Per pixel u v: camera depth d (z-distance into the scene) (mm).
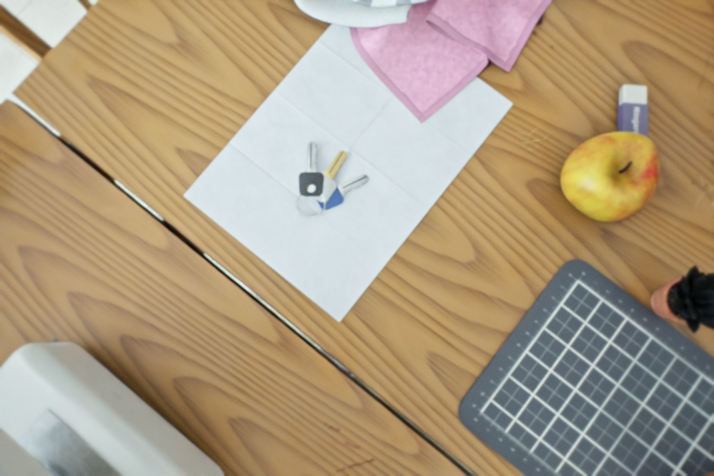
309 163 516
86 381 428
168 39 544
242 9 549
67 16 1361
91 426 407
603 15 546
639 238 512
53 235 515
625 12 546
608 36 543
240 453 485
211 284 507
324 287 506
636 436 483
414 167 522
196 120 531
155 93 536
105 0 551
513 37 541
